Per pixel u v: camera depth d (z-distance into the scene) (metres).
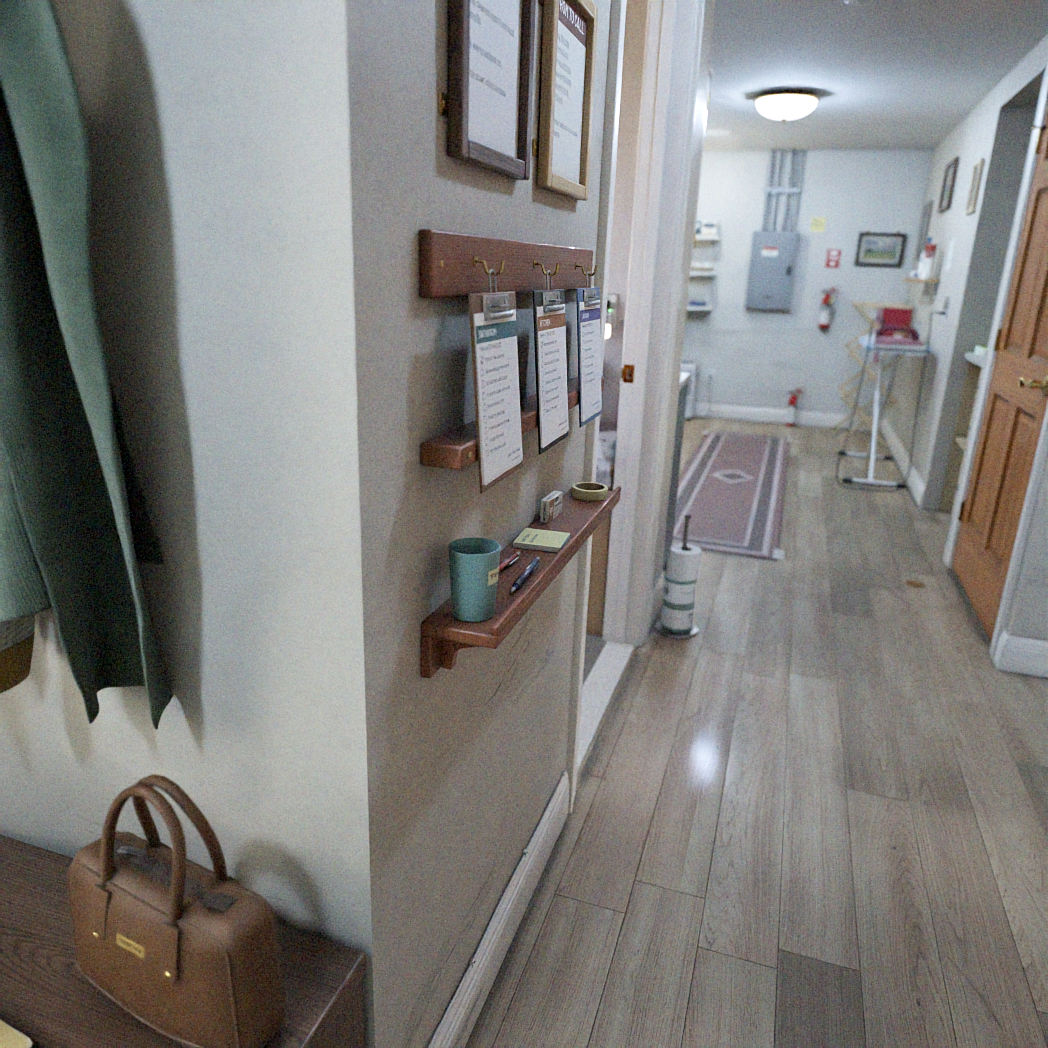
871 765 2.175
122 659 0.951
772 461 5.659
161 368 0.828
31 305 0.755
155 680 0.907
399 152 0.782
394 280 0.806
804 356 6.962
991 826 1.949
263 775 0.944
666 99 2.292
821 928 1.624
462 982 1.316
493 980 1.471
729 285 6.996
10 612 0.809
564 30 1.182
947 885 1.753
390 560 0.879
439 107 0.848
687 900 1.684
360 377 0.767
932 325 5.139
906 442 5.562
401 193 0.796
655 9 2.248
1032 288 3.023
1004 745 2.293
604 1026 1.397
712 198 6.847
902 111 4.884
